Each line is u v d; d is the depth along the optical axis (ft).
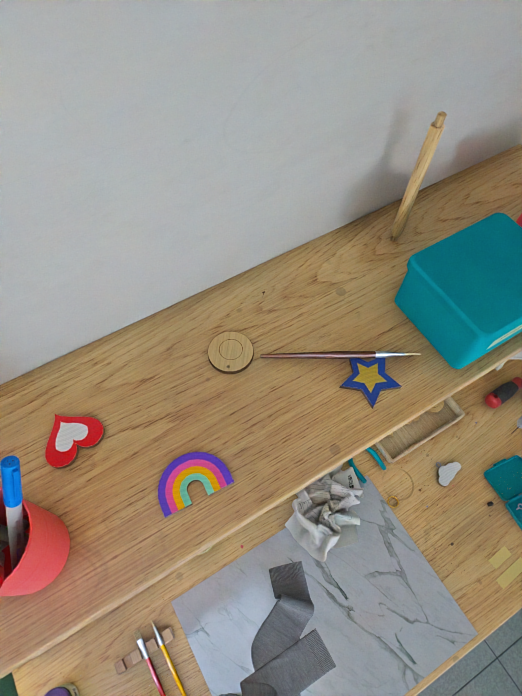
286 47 1.157
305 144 1.461
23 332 1.449
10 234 1.156
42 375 1.601
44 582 1.244
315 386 1.592
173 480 1.412
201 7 0.977
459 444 3.145
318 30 1.168
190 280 1.696
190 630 2.599
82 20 0.881
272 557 2.786
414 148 1.796
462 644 2.581
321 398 1.570
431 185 2.080
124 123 1.087
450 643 2.582
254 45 1.107
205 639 2.579
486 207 2.017
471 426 3.208
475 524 2.895
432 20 1.340
